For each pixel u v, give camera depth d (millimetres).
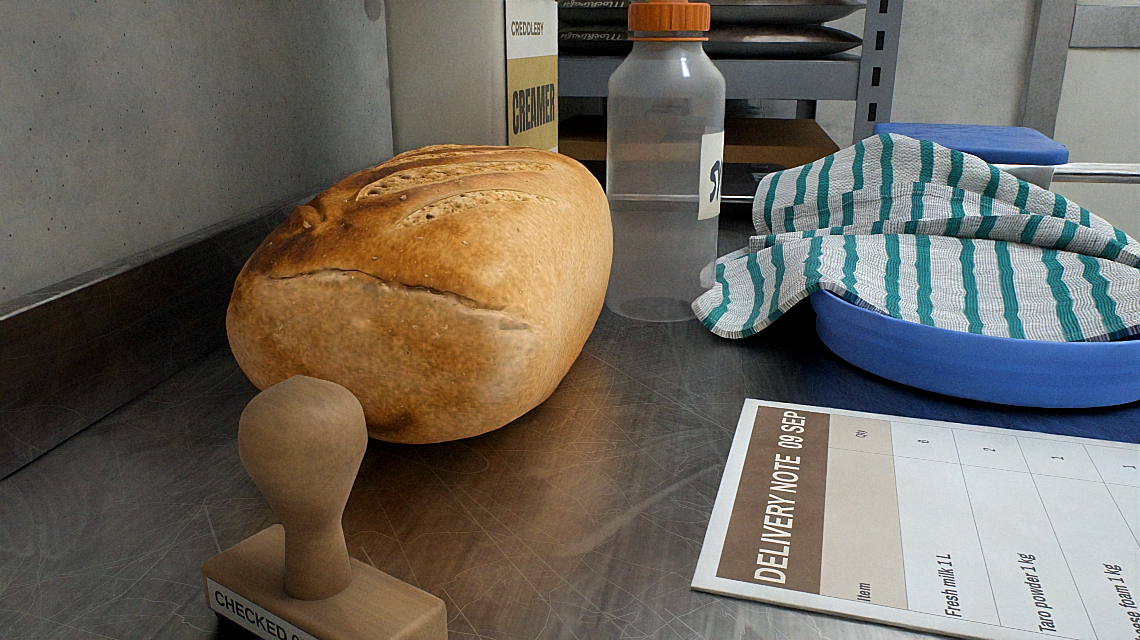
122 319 386
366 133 700
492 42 494
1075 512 303
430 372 312
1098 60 1791
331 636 216
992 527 294
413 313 309
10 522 299
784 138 1122
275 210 514
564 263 355
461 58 500
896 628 247
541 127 579
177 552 282
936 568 271
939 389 398
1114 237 565
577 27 1177
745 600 259
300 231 334
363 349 315
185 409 388
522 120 537
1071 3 1761
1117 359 372
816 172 620
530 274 323
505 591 262
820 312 451
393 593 232
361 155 693
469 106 507
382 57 723
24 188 361
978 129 680
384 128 736
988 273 497
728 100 1707
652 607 255
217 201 499
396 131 524
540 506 309
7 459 327
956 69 1880
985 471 331
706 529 295
